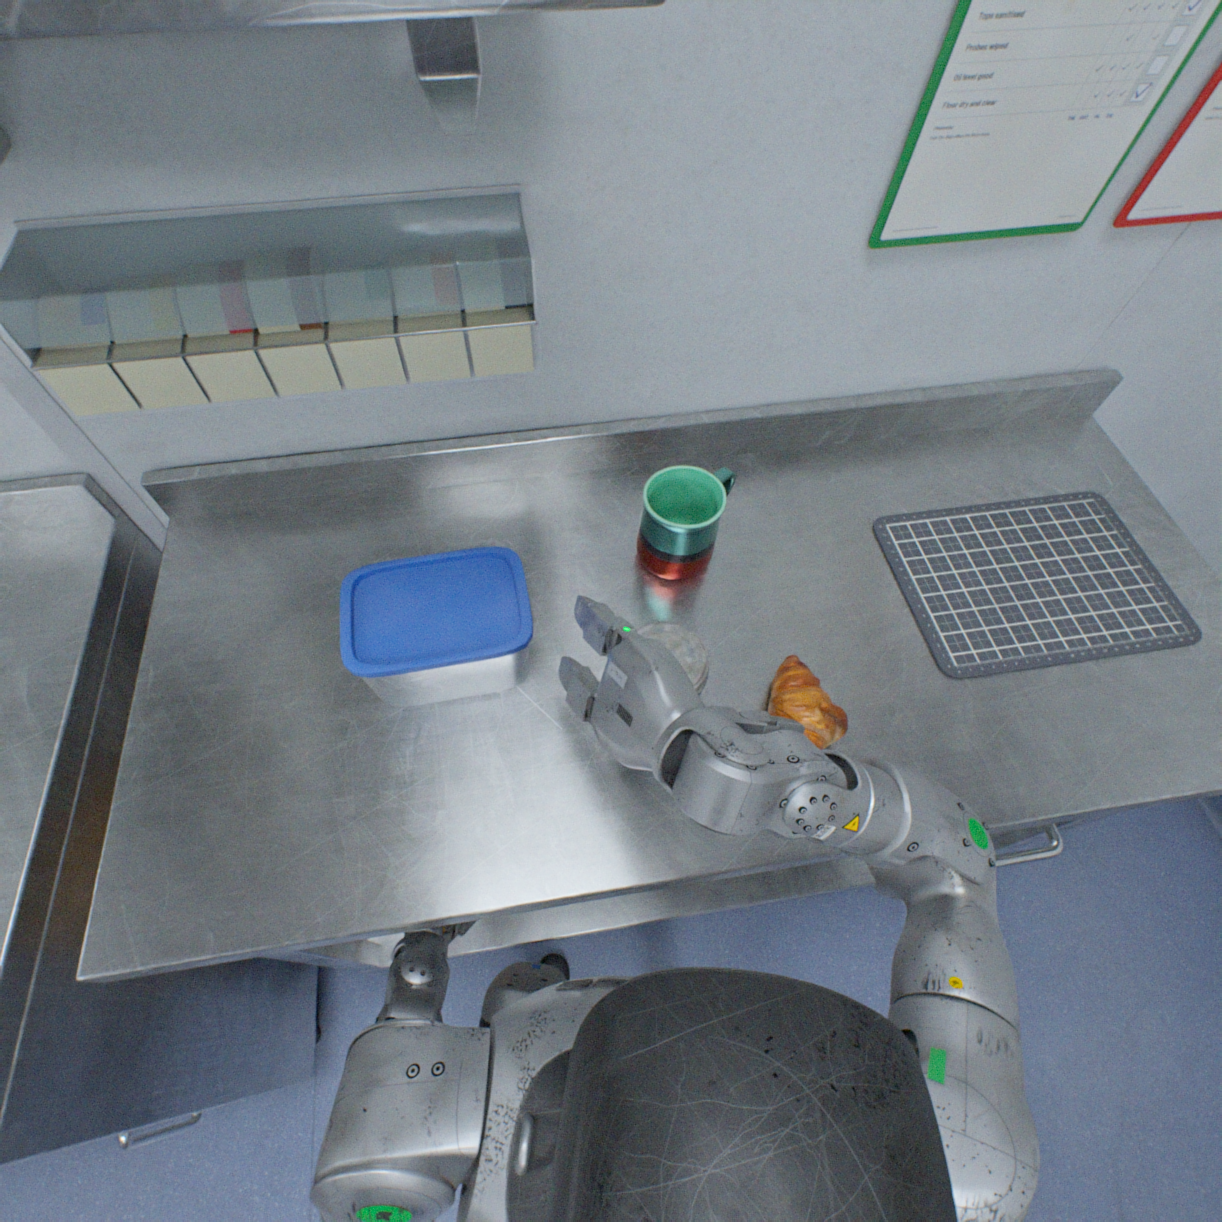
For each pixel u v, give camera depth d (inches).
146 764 24.88
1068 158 23.63
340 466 29.77
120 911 22.28
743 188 23.24
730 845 23.53
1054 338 31.50
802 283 26.85
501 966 53.01
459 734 25.57
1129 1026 51.23
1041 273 28.23
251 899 22.51
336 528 30.65
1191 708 26.36
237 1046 35.21
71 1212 45.22
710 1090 6.59
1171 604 28.71
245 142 19.81
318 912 22.31
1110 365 33.66
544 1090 12.47
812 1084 6.64
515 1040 13.36
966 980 14.51
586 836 23.65
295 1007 43.00
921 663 27.29
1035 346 31.75
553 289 25.39
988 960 14.94
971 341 30.86
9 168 19.46
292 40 17.99
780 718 18.61
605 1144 6.65
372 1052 13.57
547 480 32.25
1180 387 35.95
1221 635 28.08
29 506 29.35
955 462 33.06
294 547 30.07
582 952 53.57
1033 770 25.01
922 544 30.27
